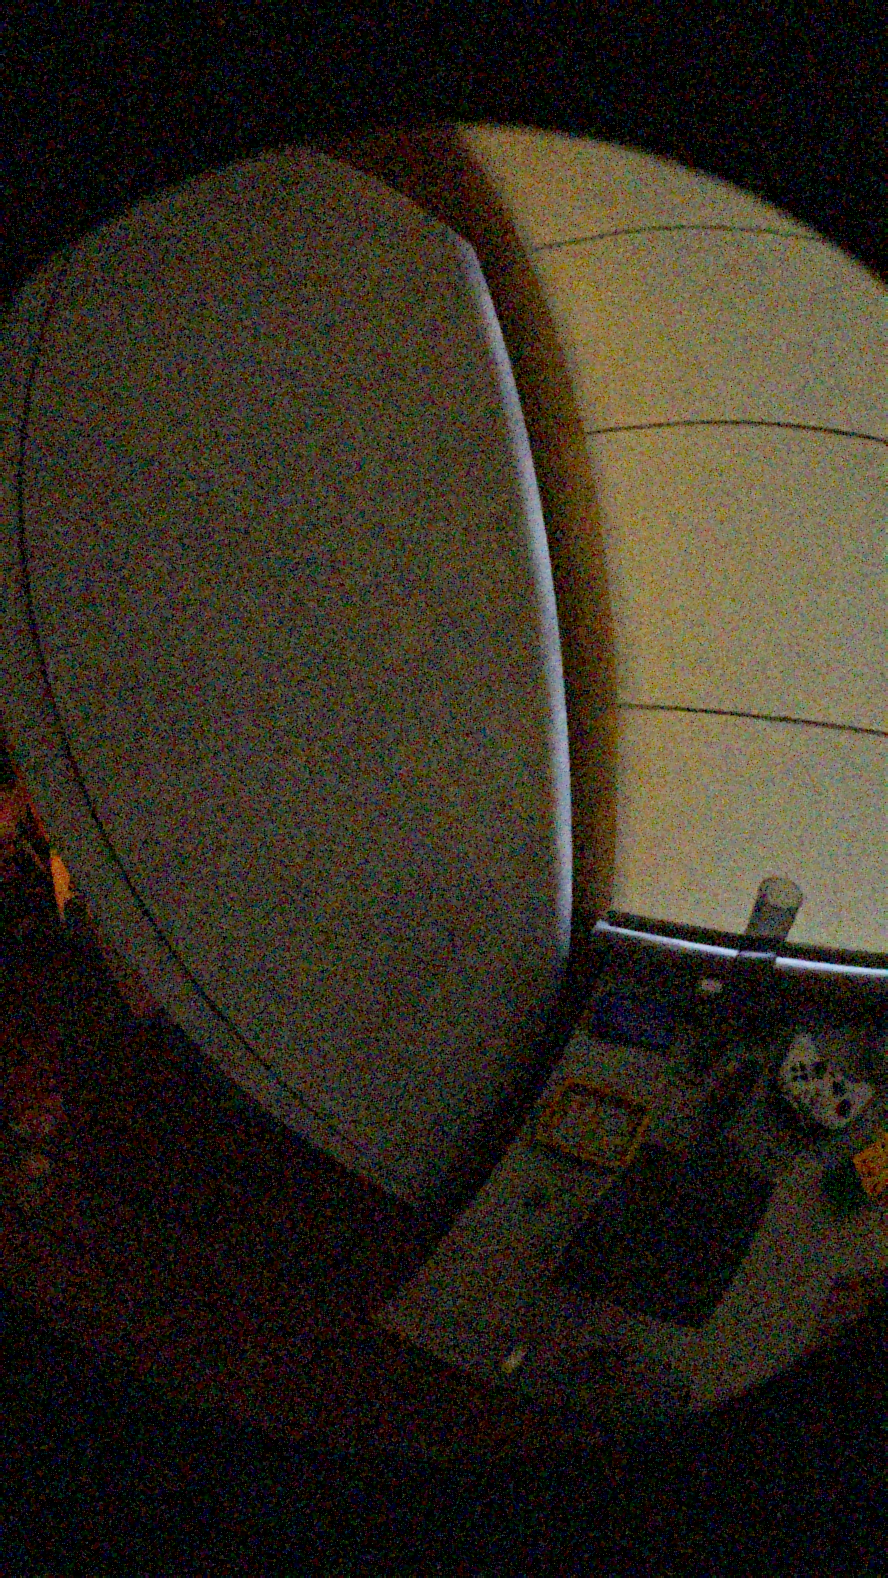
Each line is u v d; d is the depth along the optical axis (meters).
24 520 0.054
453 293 0.168
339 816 0.183
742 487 0.230
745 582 0.273
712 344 0.158
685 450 0.240
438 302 0.159
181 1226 0.592
